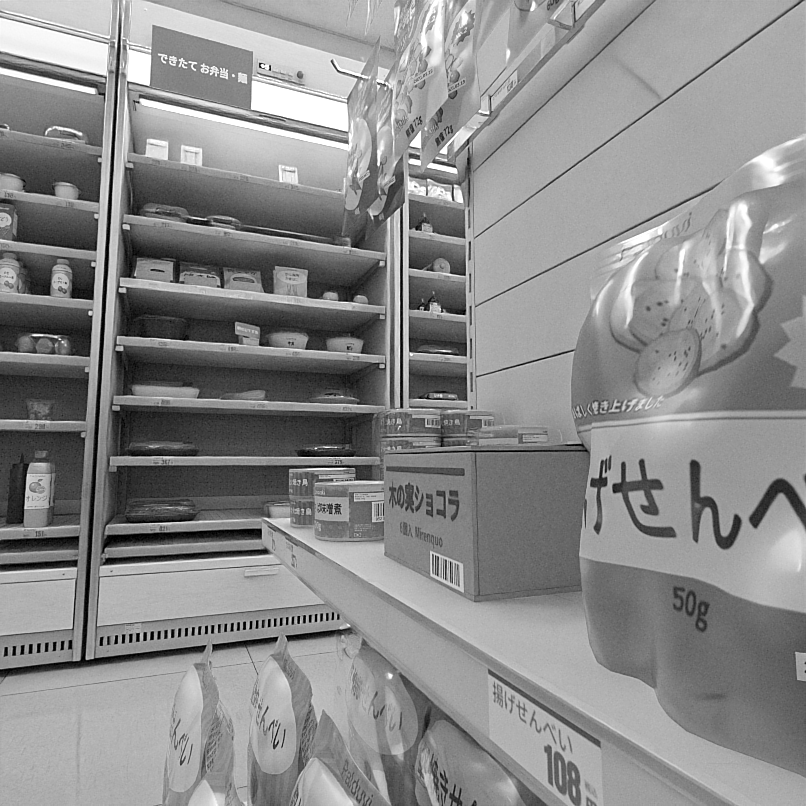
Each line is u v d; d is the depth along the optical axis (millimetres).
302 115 1895
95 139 2007
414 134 520
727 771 134
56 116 1873
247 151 2085
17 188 1659
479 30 405
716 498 151
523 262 715
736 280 152
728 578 145
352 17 2718
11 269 1615
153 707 1260
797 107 404
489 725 204
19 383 1923
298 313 2067
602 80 594
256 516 1889
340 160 2148
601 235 585
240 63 1797
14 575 1456
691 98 489
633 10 556
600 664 202
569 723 164
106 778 979
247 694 1330
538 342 679
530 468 312
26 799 918
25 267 1779
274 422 2240
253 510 2116
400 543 403
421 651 260
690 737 150
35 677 1435
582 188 616
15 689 1359
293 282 1928
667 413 164
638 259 196
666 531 166
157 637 1657
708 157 470
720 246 163
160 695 1325
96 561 1533
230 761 389
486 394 785
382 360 2003
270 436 2228
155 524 1649
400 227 2018
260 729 548
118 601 1540
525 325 705
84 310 1724
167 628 1592
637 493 169
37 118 1884
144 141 2020
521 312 714
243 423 2194
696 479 154
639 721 160
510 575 301
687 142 491
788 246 145
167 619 1595
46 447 1935
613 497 177
